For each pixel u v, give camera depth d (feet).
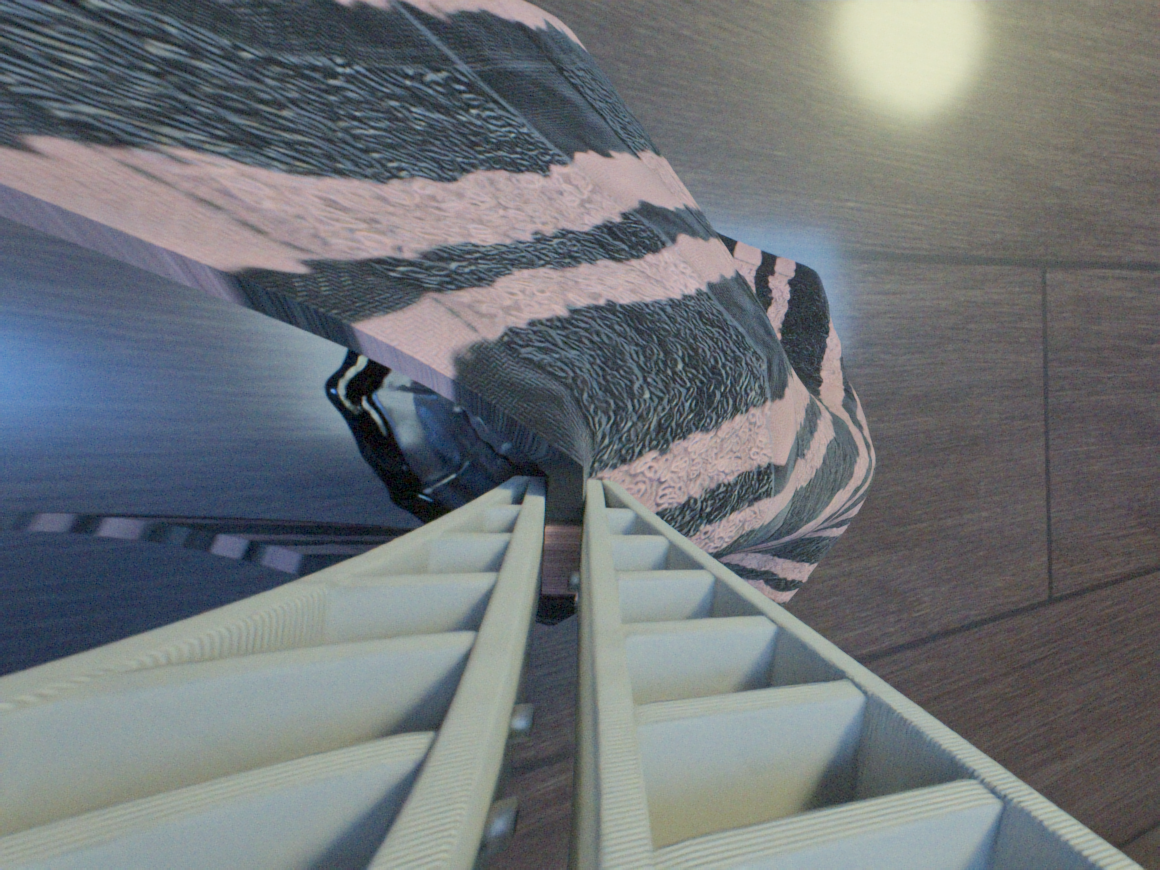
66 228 0.250
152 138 0.277
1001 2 1.260
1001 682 1.503
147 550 0.817
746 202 1.061
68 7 0.300
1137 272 1.553
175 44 0.309
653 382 0.330
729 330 0.404
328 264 0.264
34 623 0.807
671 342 0.353
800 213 1.109
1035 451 1.462
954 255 1.280
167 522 0.559
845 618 1.262
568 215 0.364
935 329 1.280
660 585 0.193
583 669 0.170
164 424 0.807
